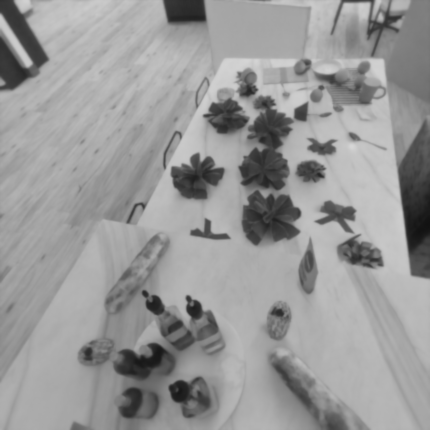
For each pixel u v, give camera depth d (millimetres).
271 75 1928
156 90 3698
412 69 2892
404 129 2679
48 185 2826
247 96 1791
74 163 2987
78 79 4176
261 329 749
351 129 1504
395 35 3783
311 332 729
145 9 5706
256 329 750
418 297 749
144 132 3165
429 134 1385
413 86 2943
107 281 891
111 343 752
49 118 3605
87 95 3849
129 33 5032
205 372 692
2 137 3466
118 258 938
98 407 688
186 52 4278
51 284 2137
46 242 2388
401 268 1020
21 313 2025
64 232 2430
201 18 4936
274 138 1475
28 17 6274
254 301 796
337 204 1223
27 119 3656
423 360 665
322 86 1753
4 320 2009
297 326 742
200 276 863
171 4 4859
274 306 752
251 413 643
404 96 2980
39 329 824
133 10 5758
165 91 3653
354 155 1386
